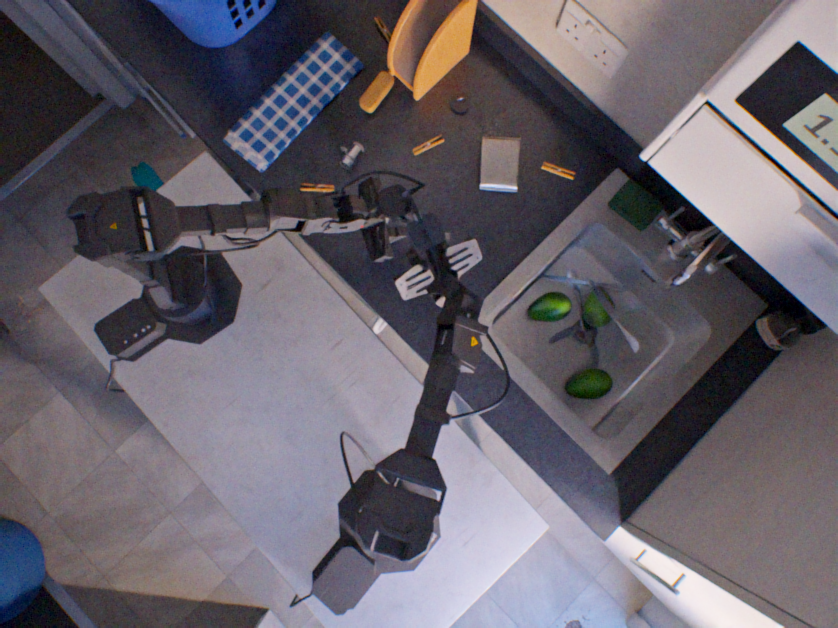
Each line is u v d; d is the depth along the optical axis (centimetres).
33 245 211.8
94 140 217.6
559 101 121.2
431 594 111.4
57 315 208.2
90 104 219.6
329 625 110.6
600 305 124.6
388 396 116.7
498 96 123.5
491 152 119.4
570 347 130.3
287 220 89.1
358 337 118.4
